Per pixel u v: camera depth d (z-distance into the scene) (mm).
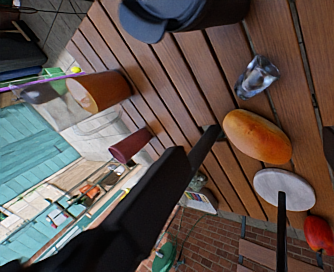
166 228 2625
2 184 3134
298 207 315
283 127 248
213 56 236
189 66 273
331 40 166
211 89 269
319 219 312
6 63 1724
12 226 3098
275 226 1885
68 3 1360
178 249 2252
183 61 263
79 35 344
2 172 3166
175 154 68
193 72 266
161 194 56
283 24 177
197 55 245
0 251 2952
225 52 223
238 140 230
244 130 220
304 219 352
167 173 61
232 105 268
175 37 245
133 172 2543
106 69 370
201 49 236
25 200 3304
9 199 3168
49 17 1584
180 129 376
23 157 3436
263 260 615
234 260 1872
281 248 228
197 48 238
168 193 59
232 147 326
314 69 187
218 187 444
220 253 1998
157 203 53
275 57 198
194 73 266
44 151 3724
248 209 437
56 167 3834
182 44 246
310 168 269
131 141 391
